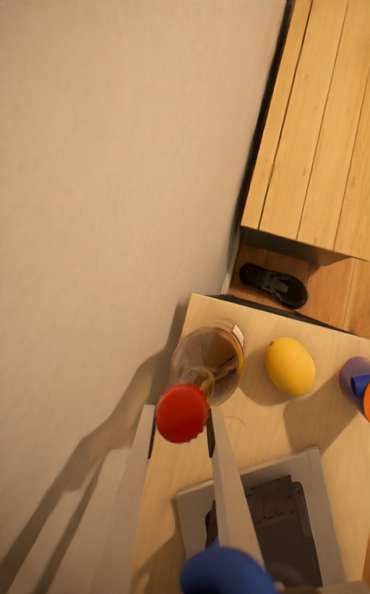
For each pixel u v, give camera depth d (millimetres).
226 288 1181
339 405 435
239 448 414
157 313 365
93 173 171
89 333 210
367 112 969
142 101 207
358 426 435
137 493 136
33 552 203
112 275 224
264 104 1126
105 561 108
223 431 189
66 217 157
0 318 129
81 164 159
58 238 154
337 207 919
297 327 442
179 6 230
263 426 421
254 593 65
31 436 171
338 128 951
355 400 371
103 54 156
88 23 140
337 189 926
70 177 153
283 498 365
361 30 1002
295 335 440
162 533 391
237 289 1304
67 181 151
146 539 389
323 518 405
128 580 105
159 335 398
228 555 77
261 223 887
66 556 261
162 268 342
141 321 313
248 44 540
